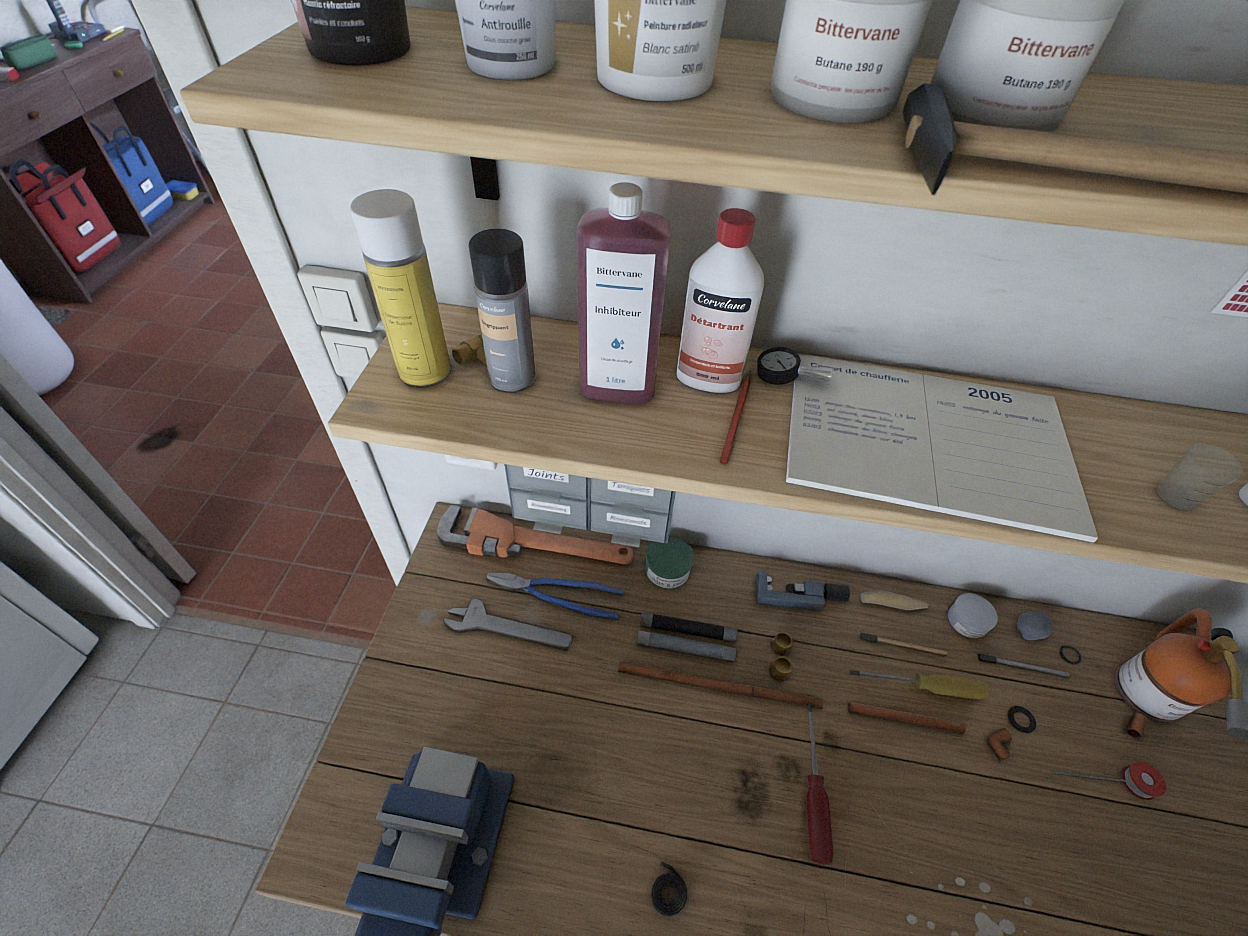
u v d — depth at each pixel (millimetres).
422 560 1077
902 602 1035
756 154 402
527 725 907
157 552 1866
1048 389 752
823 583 1076
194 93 434
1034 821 850
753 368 758
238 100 432
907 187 398
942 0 510
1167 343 691
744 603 1046
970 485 640
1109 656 1009
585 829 825
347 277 797
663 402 714
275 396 2564
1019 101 410
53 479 1515
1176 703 901
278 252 793
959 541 991
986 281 674
